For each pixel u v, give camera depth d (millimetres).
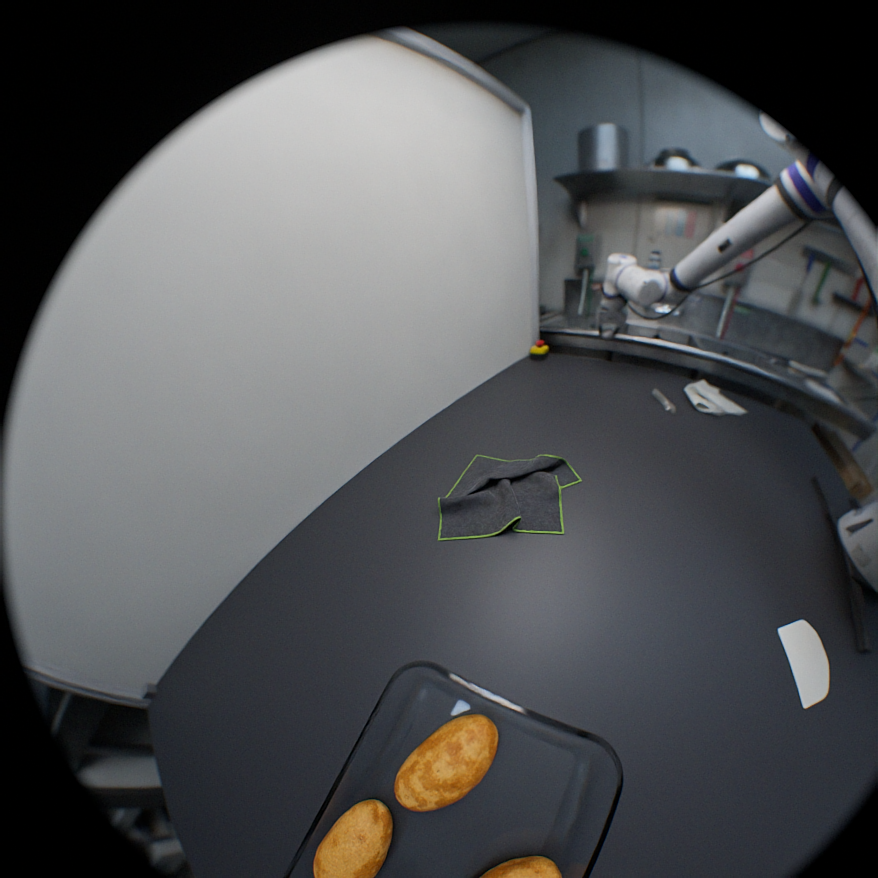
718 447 438
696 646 216
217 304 191
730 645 203
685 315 914
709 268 330
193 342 189
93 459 115
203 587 309
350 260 311
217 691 231
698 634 224
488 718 189
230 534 339
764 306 606
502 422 608
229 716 208
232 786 140
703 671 196
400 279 408
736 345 821
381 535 408
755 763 108
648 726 177
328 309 333
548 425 569
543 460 431
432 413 686
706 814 95
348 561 380
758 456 400
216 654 274
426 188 312
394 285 406
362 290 362
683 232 624
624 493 392
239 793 136
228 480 312
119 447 147
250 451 330
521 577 321
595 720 195
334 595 339
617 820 122
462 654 265
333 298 329
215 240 137
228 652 278
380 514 444
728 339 838
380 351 463
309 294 293
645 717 184
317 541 421
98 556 136
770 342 683
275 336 286
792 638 173
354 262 318
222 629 307
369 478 530
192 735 174
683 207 530
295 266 249
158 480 210
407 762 158
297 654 277
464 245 477
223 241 146
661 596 267
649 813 118
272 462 372
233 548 350
